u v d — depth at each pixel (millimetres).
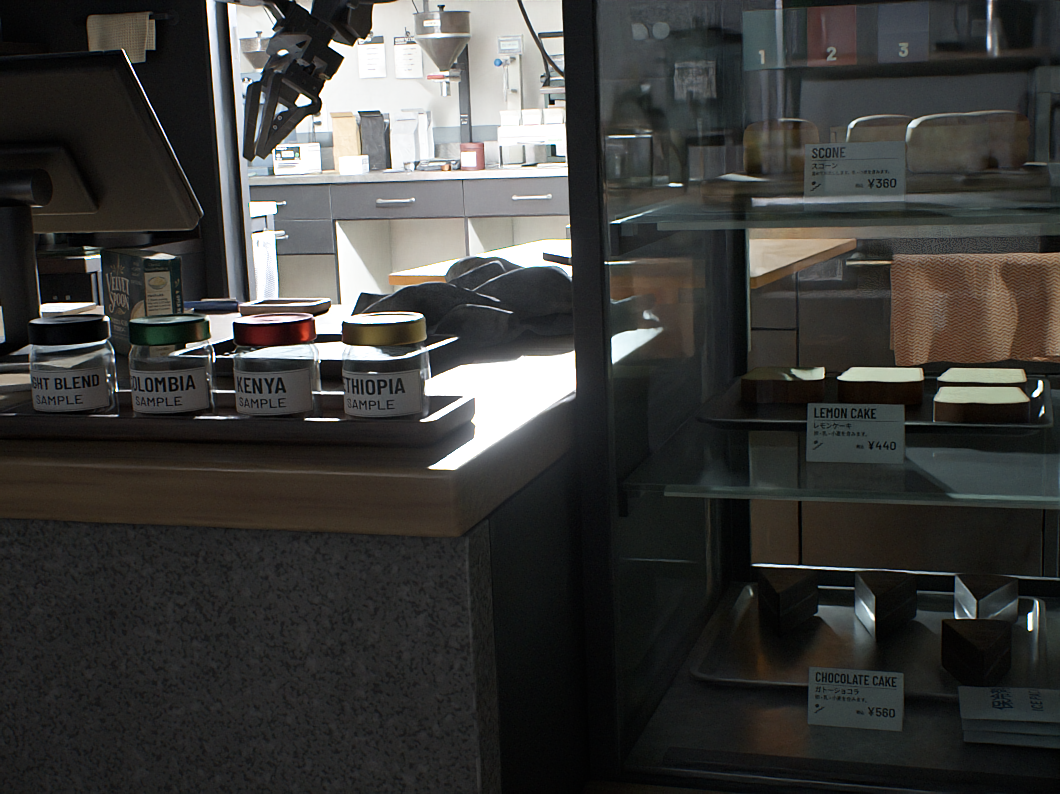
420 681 903
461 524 868
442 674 898
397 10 6694
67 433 984
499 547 931
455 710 900
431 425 920
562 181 6008
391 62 6747
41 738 993
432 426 920
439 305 1354
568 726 1081
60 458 938
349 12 1496
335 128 6612
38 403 1012
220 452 932
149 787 975
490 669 918
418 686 904
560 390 1092
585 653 1109
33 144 1386
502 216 6128
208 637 941
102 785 985
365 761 924
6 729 1000
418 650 900
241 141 3529
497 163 6675
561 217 6641
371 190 6250
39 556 967
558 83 6313
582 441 1077
